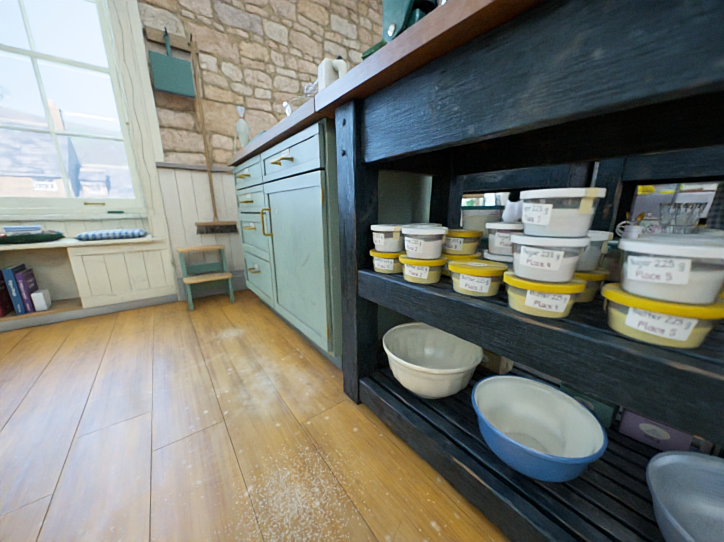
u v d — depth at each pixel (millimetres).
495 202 4557
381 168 799
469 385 827
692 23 264
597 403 667
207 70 1824
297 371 1068
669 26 276
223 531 537
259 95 2045
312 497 599
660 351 322
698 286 306
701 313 301
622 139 622
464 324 510
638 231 1278
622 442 619
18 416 843
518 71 389
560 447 579
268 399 911
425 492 608
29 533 536
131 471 662
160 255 1796
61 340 1339
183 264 1753
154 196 1719
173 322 1546
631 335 353
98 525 549
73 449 725
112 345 1286
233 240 2070
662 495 453
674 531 370
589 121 662
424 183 1112
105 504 588
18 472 662
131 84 1561
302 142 906
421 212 1134
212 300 1919
